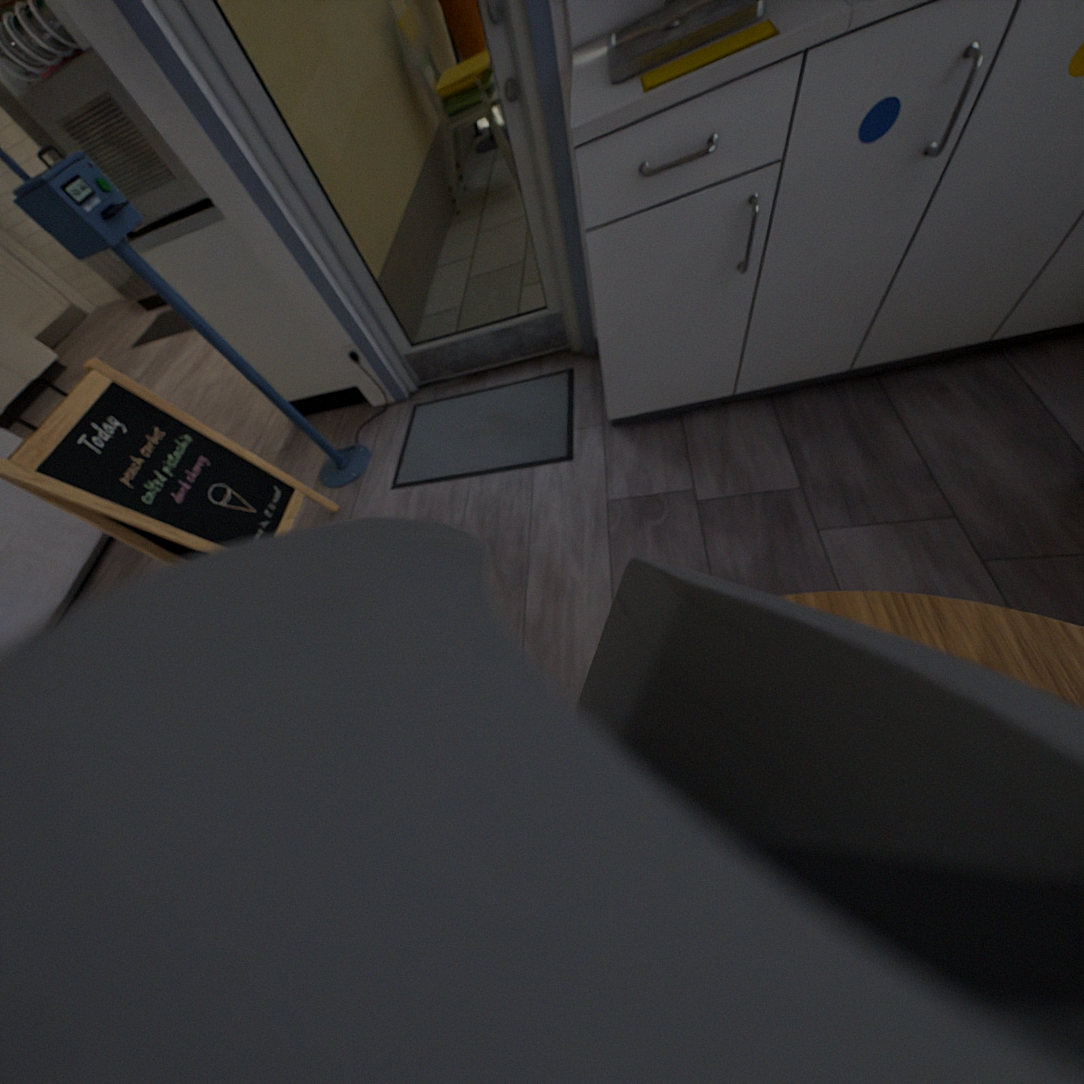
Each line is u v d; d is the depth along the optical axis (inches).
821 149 35.61
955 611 15.65
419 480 73.04
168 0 45.98
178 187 60.89
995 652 14.77
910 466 48.20
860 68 31.83
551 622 51.63
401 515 70.06
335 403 92.58
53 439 46.40
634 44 38.99
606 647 3.56
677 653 2.48
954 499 45.14
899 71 31.88
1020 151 35.37
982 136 34.69
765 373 53.59
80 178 44.73
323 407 93.88
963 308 46.17
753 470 53.83
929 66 31.61
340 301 70.41
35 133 145.35
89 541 87.52
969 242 40.96
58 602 81.06
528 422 71.77
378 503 73.43
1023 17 29.35
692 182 37.61
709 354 51.55
